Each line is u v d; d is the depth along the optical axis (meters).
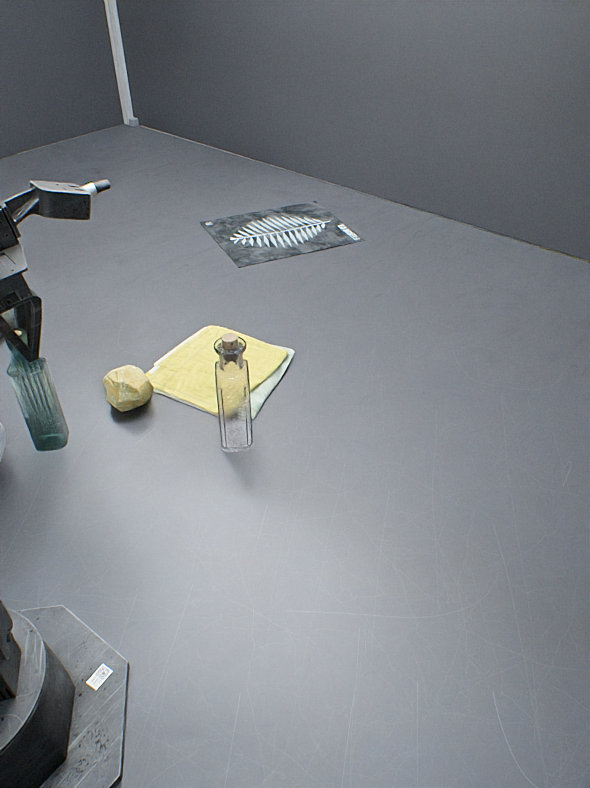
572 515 0.633
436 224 1.179
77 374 0.804
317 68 1.217
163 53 1.456
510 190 1.095
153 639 0.523
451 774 0.446
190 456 0.691
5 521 0.617
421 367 0.826
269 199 1.262
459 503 0.643
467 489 0.659
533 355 0.851
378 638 0.526
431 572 0.578
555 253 1.092
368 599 0.555
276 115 1.338
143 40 1.476
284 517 0.626
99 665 0.495
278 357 0.810
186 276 1.009
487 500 0.647
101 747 0.448
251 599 0.554
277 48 1.252
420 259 1.067
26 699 0.403
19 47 1.360
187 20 1.362
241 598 0.554
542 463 0.690
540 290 0.990
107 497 0.643
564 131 0.992
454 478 0.671
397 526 0.619
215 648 0.517
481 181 1.121
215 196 1.271
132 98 1.603
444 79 1.071
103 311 0.923
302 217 1.192
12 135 1.427
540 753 0.458
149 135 1.574
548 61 0.956
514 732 0.469
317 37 1.184
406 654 0.516
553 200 1.057
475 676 0.502
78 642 0.510
